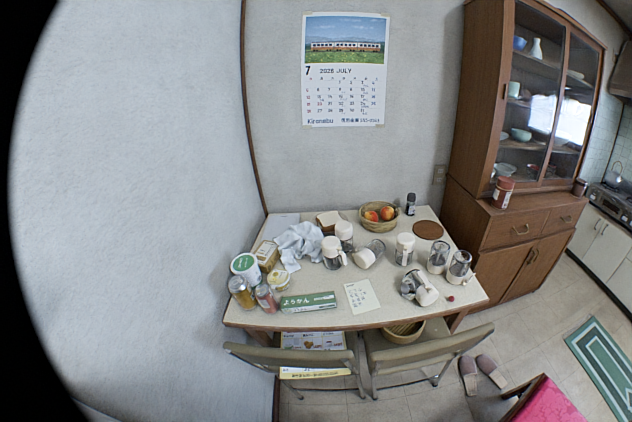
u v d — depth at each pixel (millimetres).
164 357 228
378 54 869
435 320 819
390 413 710
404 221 1107
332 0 706
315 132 992
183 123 439
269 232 922
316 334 724
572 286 1380
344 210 1229
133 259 239
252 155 958
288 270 741
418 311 630
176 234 407
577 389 599
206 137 570
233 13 566
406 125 1061
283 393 736
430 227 1049
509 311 1278
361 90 938
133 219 257
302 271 757
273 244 817
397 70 922
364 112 991
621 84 956
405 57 897
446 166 1207
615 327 872
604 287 1242
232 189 768
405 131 1076
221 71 603
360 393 739
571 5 786
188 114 457
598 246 1347
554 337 998
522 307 1291
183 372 263
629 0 501
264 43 737
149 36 221
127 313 178
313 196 1151
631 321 843
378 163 1132
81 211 118
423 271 796
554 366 804
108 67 138
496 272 1030
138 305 217
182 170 450
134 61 204
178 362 265
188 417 184
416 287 646
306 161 1051
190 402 224
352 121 1001
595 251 1375
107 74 142
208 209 584
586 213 1516
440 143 1142
